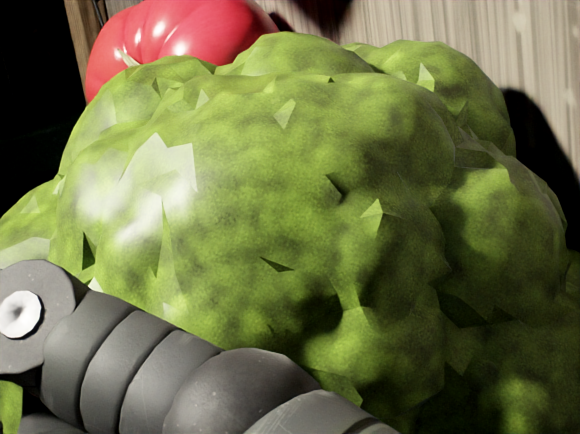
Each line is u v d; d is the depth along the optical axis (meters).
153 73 0.271
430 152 0.238
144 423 0.141
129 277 0.231
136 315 0.150
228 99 0.242
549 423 0.231
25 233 0.265
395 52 0.277
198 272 0.225
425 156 0.237
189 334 0.147
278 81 0.244
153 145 0.240
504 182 0.239
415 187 0.236
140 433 0.142
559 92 0.271
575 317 0.244
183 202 0.228
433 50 0.276
